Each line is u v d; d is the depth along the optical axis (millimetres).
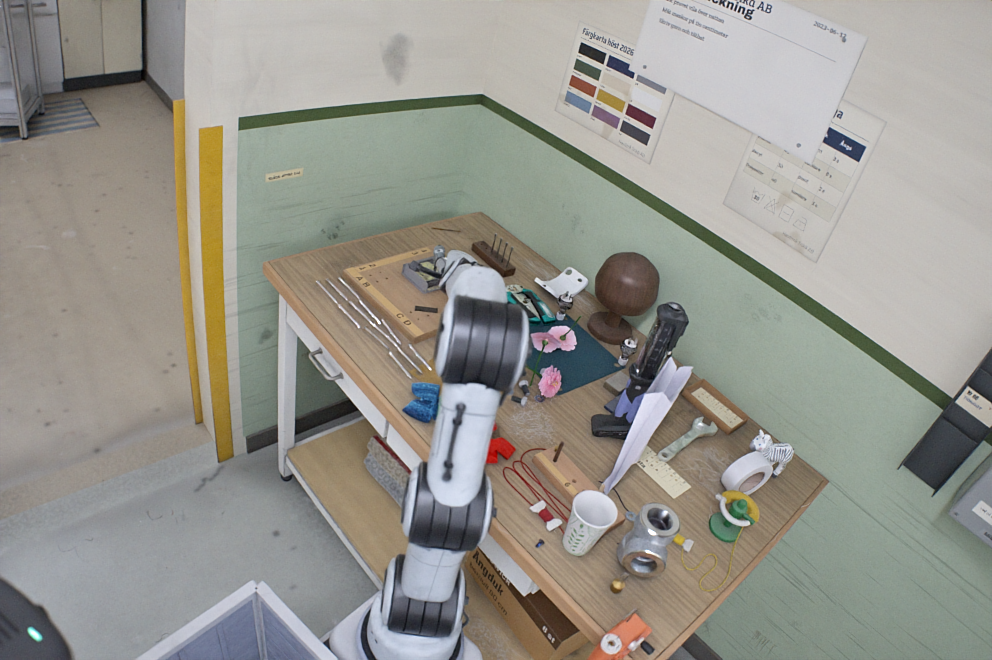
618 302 1583
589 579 1108
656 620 1063
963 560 1221
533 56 1773
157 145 3830
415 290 1647
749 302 1493
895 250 1201
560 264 1921
